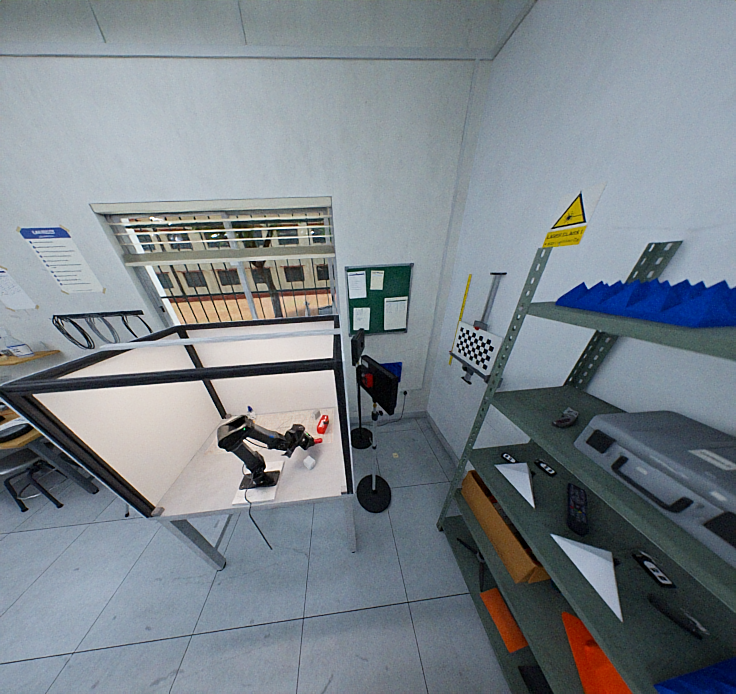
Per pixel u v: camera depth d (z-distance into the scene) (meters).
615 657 0.432
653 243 0.541
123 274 1.362
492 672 0.842
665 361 0.561
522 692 0.746
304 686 0.833
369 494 1.504
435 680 0.832
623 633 0.458
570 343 0.790
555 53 0.761
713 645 0.439
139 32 0.905
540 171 0.849
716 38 0.452
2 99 0.962
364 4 0.921
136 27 0.898
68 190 1.136
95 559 1.250
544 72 0.804
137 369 0.826
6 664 0.917
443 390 1.843
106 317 1.487
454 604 1.016
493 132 1.070
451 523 1.244
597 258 0.688
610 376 0.679
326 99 1.053
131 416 0.788
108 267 1.334
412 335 1.788
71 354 1.601
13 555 1.289
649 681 0.405
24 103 0.973
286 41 0.952
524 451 0.910
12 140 1.028
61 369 0.584
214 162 1.133
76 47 0.902
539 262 0.522
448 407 1.778
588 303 0.469
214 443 1.161
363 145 1.152
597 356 0.709
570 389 0.758
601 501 0.709
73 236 1.239
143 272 1.421
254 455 0.840
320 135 1.117
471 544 1.146
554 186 0.801
